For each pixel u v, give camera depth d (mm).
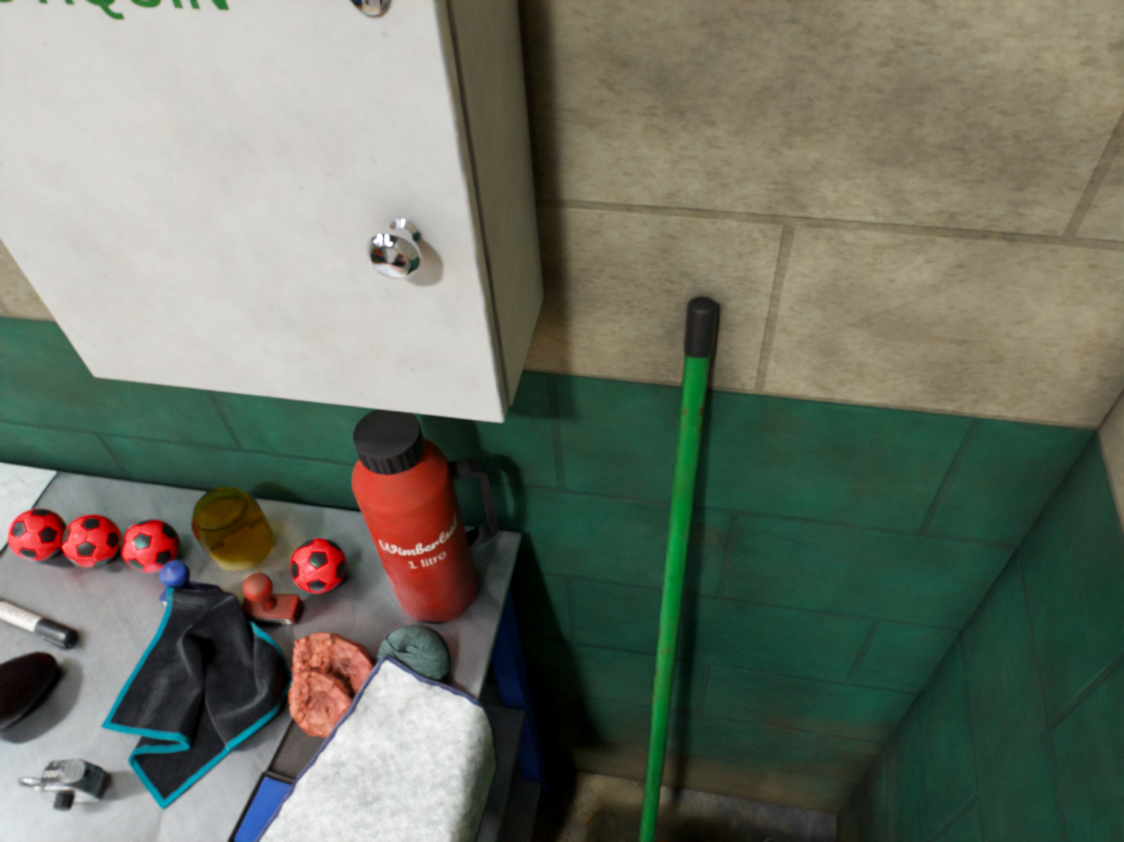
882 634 1120
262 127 499
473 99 496
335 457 1031
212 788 868
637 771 1706
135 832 844
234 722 886
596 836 1689
